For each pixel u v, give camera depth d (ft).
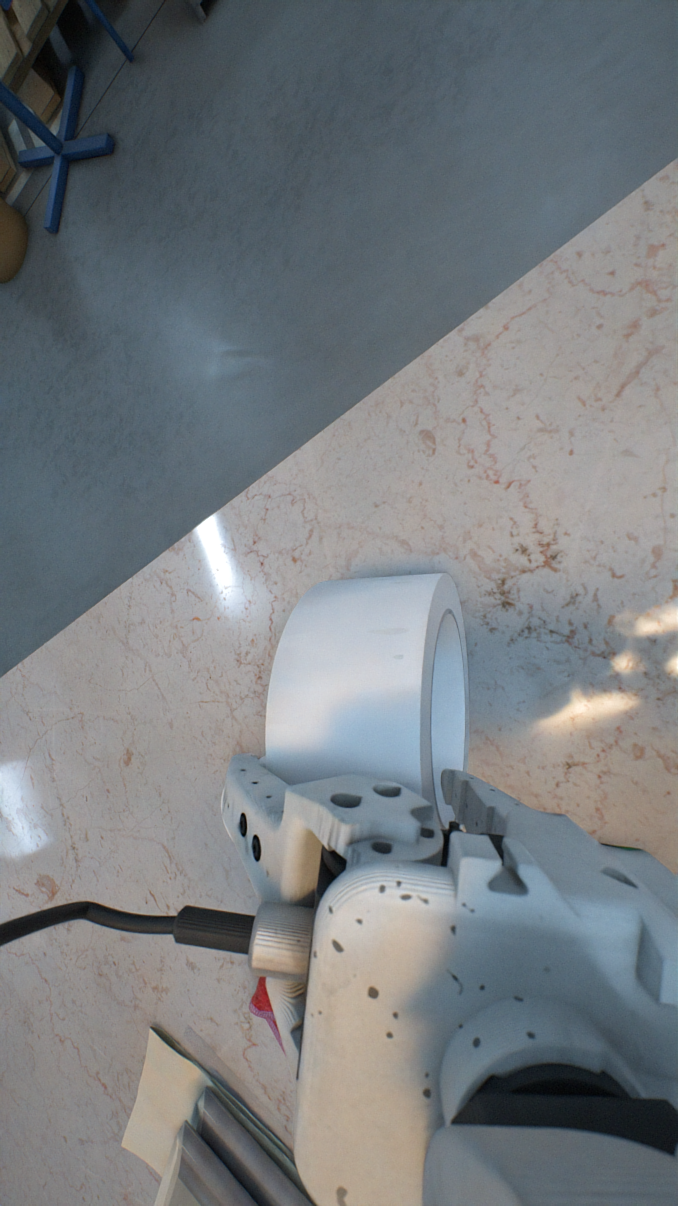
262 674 0.844
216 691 0.894
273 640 0.831
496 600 0.655
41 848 1.168
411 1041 0.176
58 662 1.121
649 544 0.571
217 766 0.897
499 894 0.173
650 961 0.165
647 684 0.575
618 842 0.592
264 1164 0.801
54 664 1.129
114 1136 1.059
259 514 0.840
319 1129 0.178
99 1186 1.088
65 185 4.822
